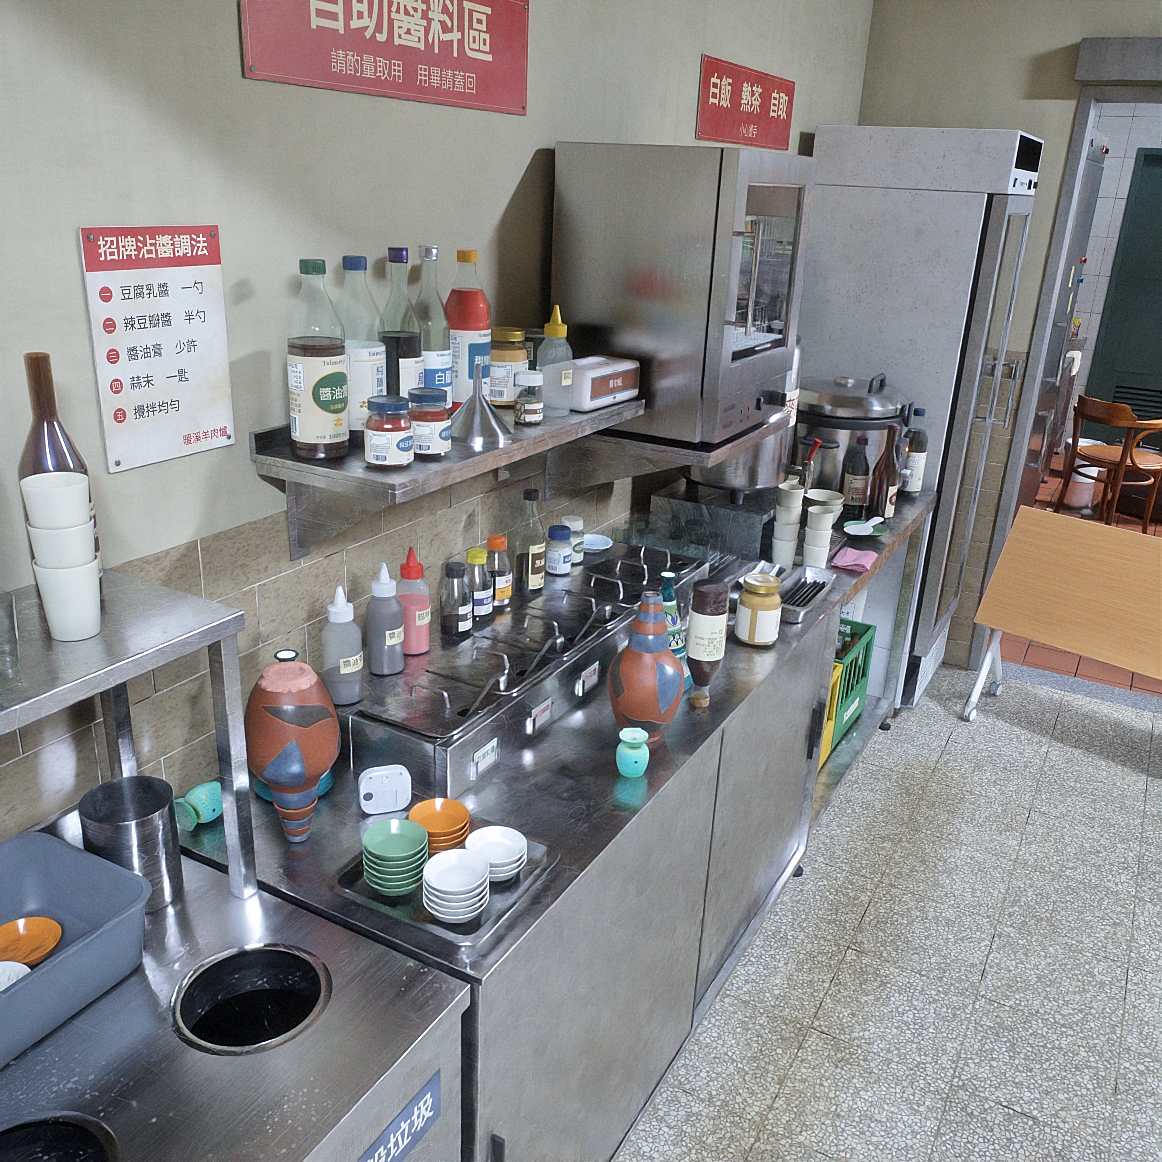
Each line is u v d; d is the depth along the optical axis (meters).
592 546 2.416
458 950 1.298
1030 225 3.619
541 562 2.114
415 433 1.553
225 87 1.380
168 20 1.286
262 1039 1.469
